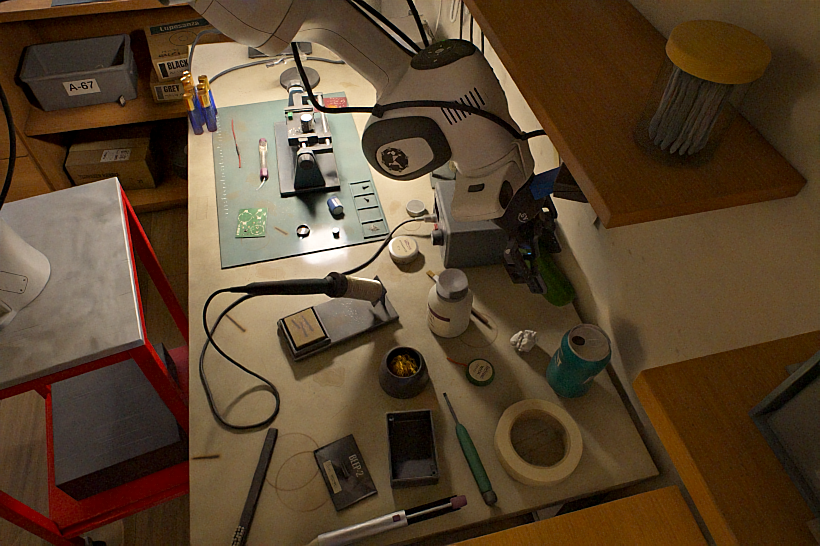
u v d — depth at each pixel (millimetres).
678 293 673
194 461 731
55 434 1176
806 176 475
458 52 588
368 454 743
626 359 818
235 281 915
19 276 823
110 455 1152
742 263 564
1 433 1502
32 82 1633
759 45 423
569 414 786
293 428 763
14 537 1343
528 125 1009
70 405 1217
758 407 327
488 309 894
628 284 778
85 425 1190
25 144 1663
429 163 646
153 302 1780
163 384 912
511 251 704
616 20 633
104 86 1703
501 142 637
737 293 578
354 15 670
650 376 352
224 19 575
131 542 1344
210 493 706
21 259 826
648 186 462
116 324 826
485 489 705
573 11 643
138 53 1926
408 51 720
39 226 942
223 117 1178
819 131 456
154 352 870
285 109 1058
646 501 695
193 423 763
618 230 779
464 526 694
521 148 642
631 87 551
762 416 333
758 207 531
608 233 806
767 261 532
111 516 1189
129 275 882
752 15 499
